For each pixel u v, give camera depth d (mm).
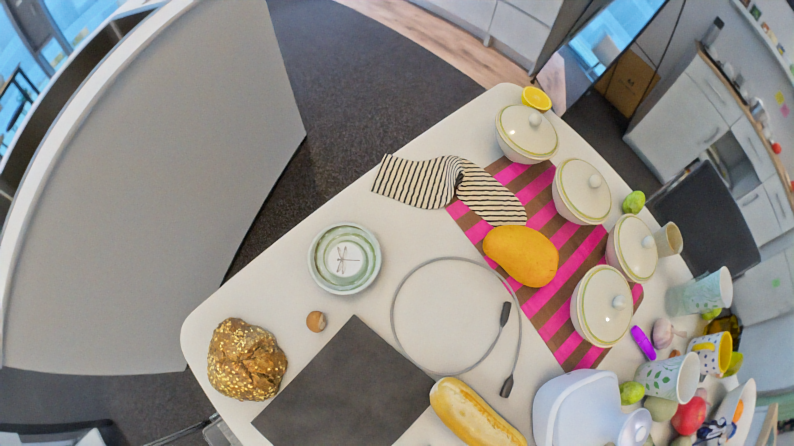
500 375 320
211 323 335
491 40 1684
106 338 479
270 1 2037
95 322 440
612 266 342
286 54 1650
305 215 1201
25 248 222
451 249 387
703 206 469
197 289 892
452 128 469
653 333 318
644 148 1305
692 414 202
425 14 1890
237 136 859
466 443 258
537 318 347
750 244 336
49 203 279
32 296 238
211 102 681
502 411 300
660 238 353
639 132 1280
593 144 1425
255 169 1037
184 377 896
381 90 1501
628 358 316
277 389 297
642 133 1263
